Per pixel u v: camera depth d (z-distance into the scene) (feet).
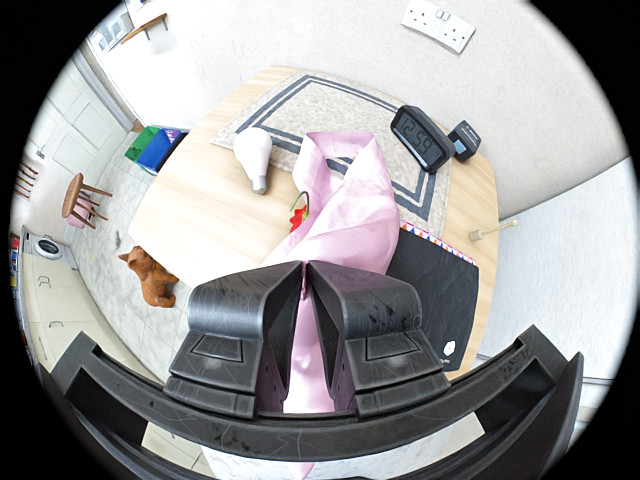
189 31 0.588
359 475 0.442
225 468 0.360
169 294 2.750
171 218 0.751
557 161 0.581
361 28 0.669
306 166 0.743
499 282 1.396
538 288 0.845
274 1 0.462
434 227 0.894
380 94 1.127
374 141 0.777
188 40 0.716
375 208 0.720
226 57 1.088
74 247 2.146
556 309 0.565
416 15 0.395
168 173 0.799
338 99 1.041
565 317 0.441
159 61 0.885
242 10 0.512
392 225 0.559
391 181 0.919
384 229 0.513
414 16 0.410
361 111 1.033
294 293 0.283
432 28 0.444
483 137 1.071
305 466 0.219
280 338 0.213
